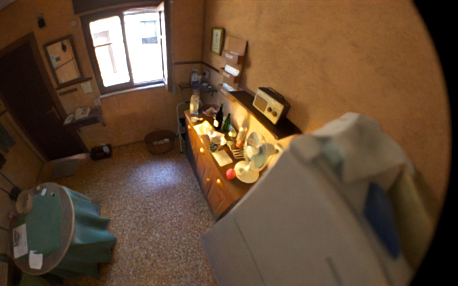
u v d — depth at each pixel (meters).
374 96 0.241
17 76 1.015
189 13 1.289
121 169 2.065
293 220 0.224
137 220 1.521
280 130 0.755
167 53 1.247
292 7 0.450
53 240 0.673
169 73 1.407
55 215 0.817
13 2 0.440
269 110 0.781
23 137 1.574
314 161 0.221
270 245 0.296
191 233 1.419
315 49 0.455
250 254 0.407
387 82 0.166
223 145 1.249
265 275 0.305
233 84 1.267
